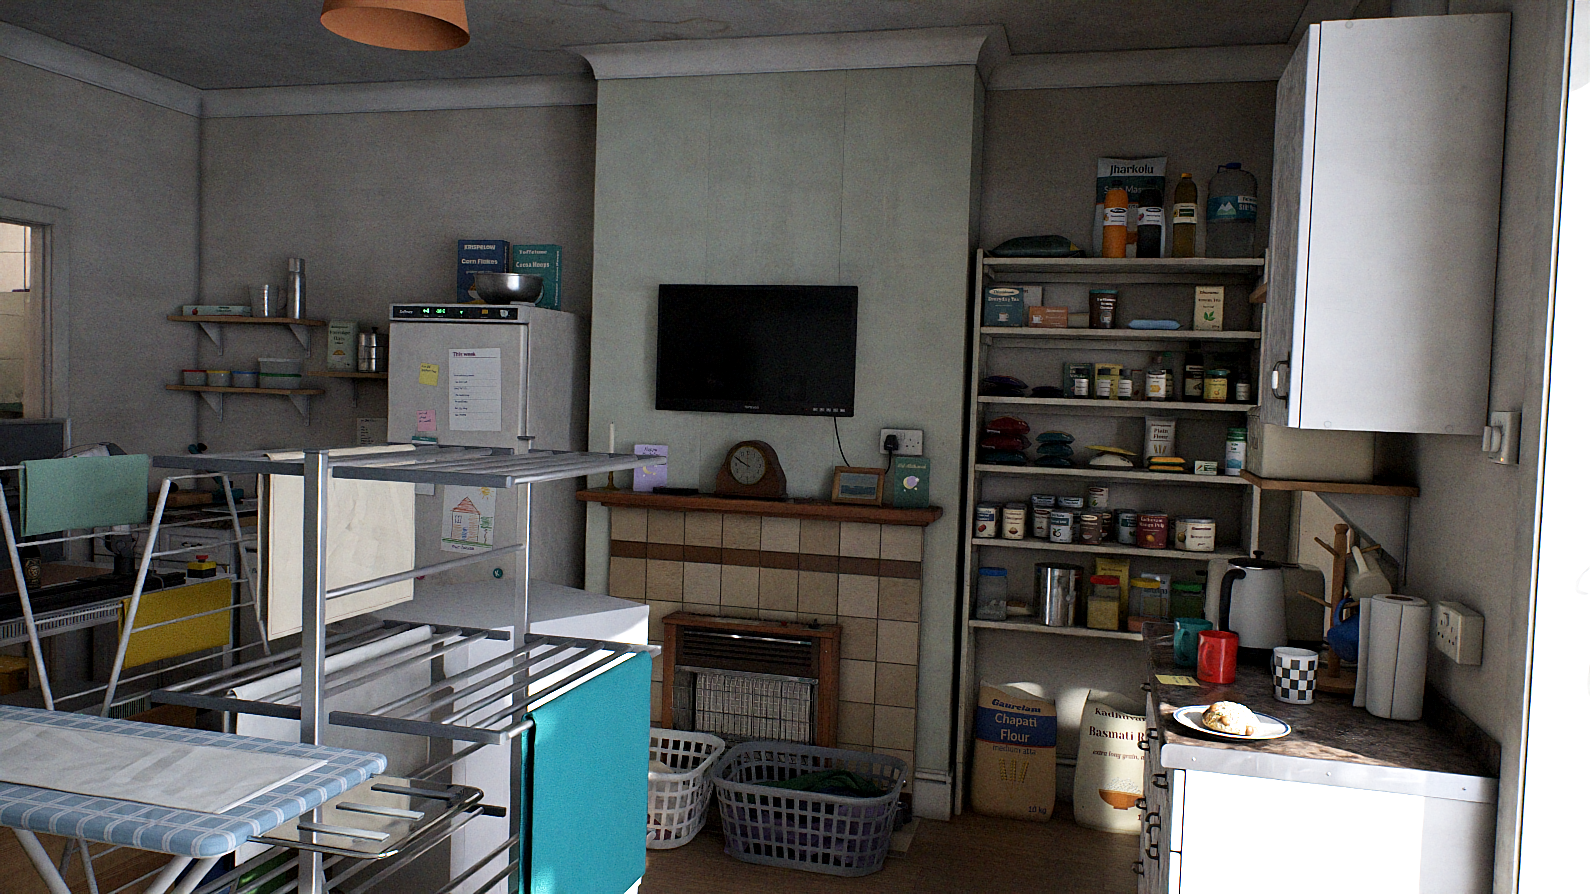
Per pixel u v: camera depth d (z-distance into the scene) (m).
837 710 4.094
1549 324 1.717
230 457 2.066
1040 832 3.958
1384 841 1.872
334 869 3.205
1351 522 2.711
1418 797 1.856
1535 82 1.837
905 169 4.011
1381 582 2.334
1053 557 4.268
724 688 4.163
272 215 5.101
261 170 5.107
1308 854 1.903
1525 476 1.755
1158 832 2.290
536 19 3.930
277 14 3.969
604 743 2.183
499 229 4.813
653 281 4.269
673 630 4.117
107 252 4.734
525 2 3.757
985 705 4.114
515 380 4.132
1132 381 3.966
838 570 4.097
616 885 2.269
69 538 2.337
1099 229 4.074
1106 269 4.055
